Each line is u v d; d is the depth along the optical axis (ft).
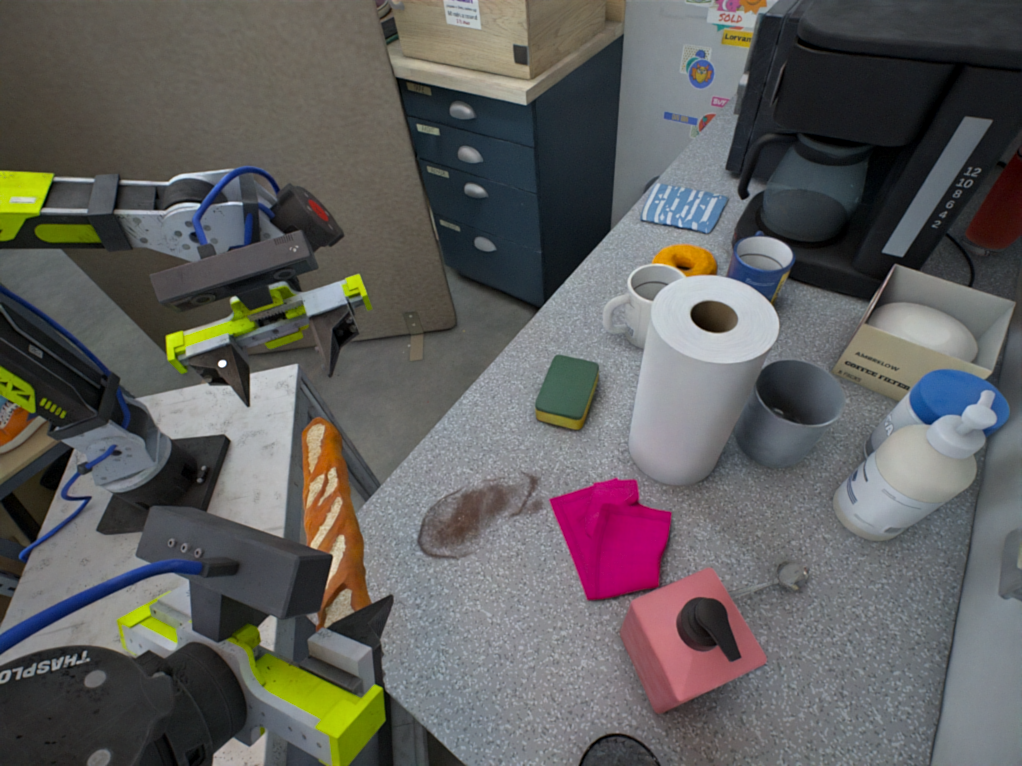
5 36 3.759
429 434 2.191
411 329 6.609
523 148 4.802
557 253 6.043
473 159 5.201
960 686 1.426
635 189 6.424
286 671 0.885
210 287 1.310
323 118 4.420
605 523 1.771
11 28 3.724
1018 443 1.749
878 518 1.630
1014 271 2.474
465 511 1.953
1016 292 2.408
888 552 1.719
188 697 0.773
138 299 5.808
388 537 1.917
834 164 2.206
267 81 4.148
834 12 1.909
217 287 1.320
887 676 1.502
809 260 2.446
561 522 1.887
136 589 2.064
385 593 1.788
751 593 1.679
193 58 3.974
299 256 1.359
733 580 1.710
